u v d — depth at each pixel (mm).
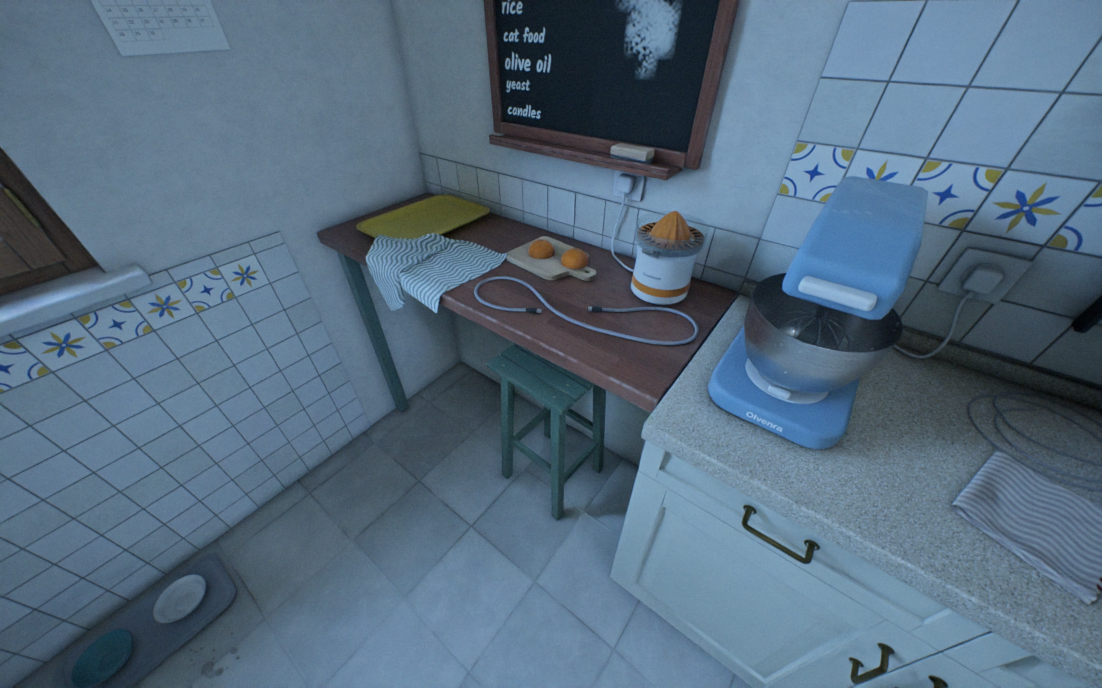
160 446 1164
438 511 1492
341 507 1508
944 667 594
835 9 640
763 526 688
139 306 1003
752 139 801
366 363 1645
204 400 1209
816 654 774
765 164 809
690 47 775
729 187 873
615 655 1154
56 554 1071
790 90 725
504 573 1325
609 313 913
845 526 534
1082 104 540
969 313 727
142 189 930
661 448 676
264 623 1224
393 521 1465
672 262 849
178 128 937
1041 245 632
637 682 1107
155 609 1217
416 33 1183
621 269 1066
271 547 1398
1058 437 640
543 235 1232
